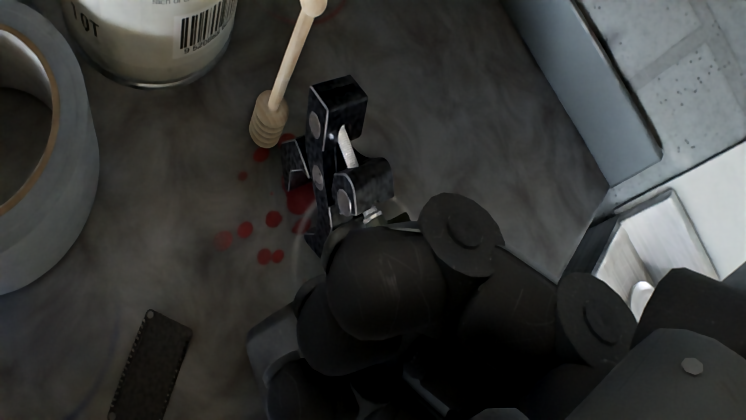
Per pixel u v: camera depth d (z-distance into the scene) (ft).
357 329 0.214
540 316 0.217
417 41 1.180
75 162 0.581
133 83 0.790
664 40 1.163
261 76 0.932
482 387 0.273
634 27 1.208
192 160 0.815
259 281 0.811
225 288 0.780
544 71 1.399
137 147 0.774
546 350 0.215
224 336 0.757
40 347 0.622
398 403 0.310
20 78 0.668
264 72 0.938
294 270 0.847
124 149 0.762
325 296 0.261
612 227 1.439
